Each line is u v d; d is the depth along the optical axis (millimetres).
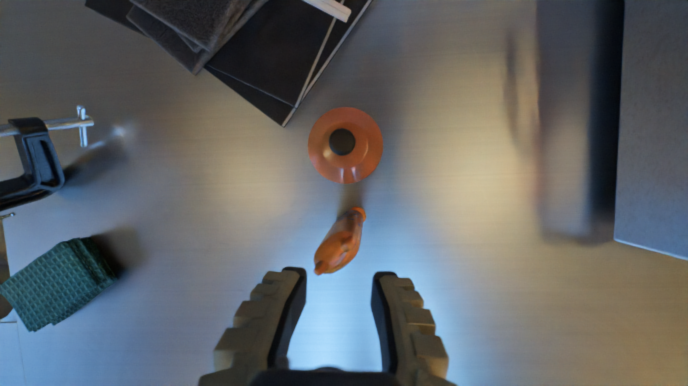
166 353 272
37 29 251
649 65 189
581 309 244
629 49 203
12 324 280
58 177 253
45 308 248
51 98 256
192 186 255
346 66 237
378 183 245
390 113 239
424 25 231
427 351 78
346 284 255
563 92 229
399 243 248
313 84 240
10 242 272
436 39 231
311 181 248
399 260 250
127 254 265
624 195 210
